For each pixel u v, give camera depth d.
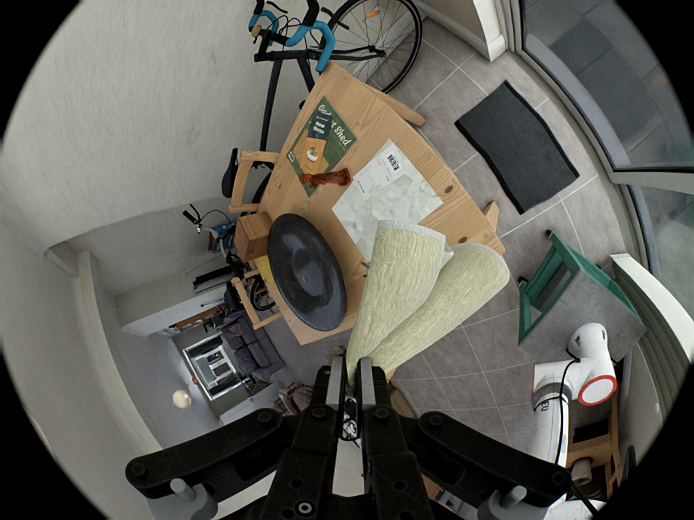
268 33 0.417
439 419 0.052
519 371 0.970
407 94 1.042
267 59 0.526
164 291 2.324
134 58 0.307
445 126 0.974
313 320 0.848
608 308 0.280
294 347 3.208
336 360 0.096
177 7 0.252
